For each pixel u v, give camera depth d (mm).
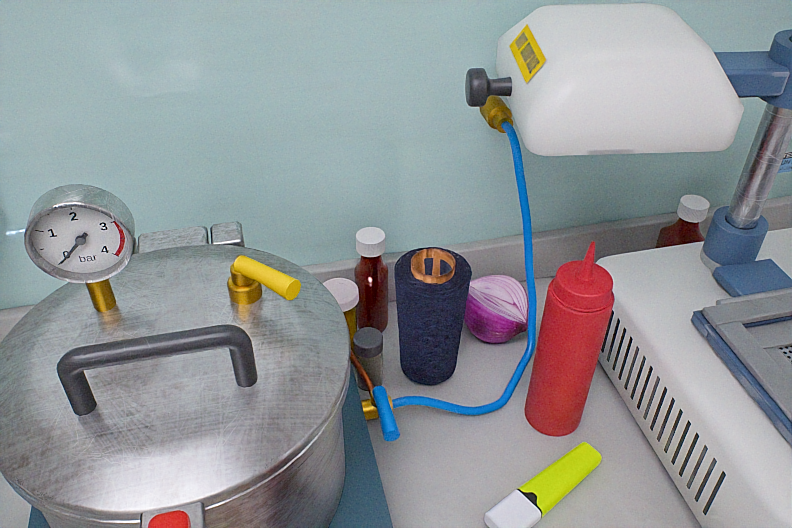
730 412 549
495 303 735
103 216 424
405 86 656
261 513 420
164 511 367
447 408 646
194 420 396
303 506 452
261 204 700
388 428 573
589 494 613
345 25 608
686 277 673
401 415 678
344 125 667
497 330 713
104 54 577
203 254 512
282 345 440
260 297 473
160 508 368
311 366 432
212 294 474
